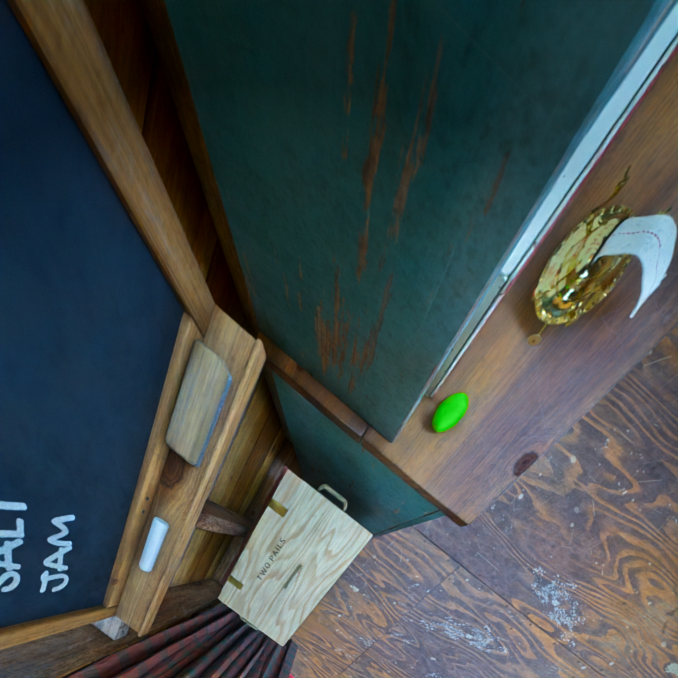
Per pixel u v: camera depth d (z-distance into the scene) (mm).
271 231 247
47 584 354
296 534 710
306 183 196
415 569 1188
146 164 191
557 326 328
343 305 259
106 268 213
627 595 1038
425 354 242
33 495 270
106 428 289
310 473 975
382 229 187
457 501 419
